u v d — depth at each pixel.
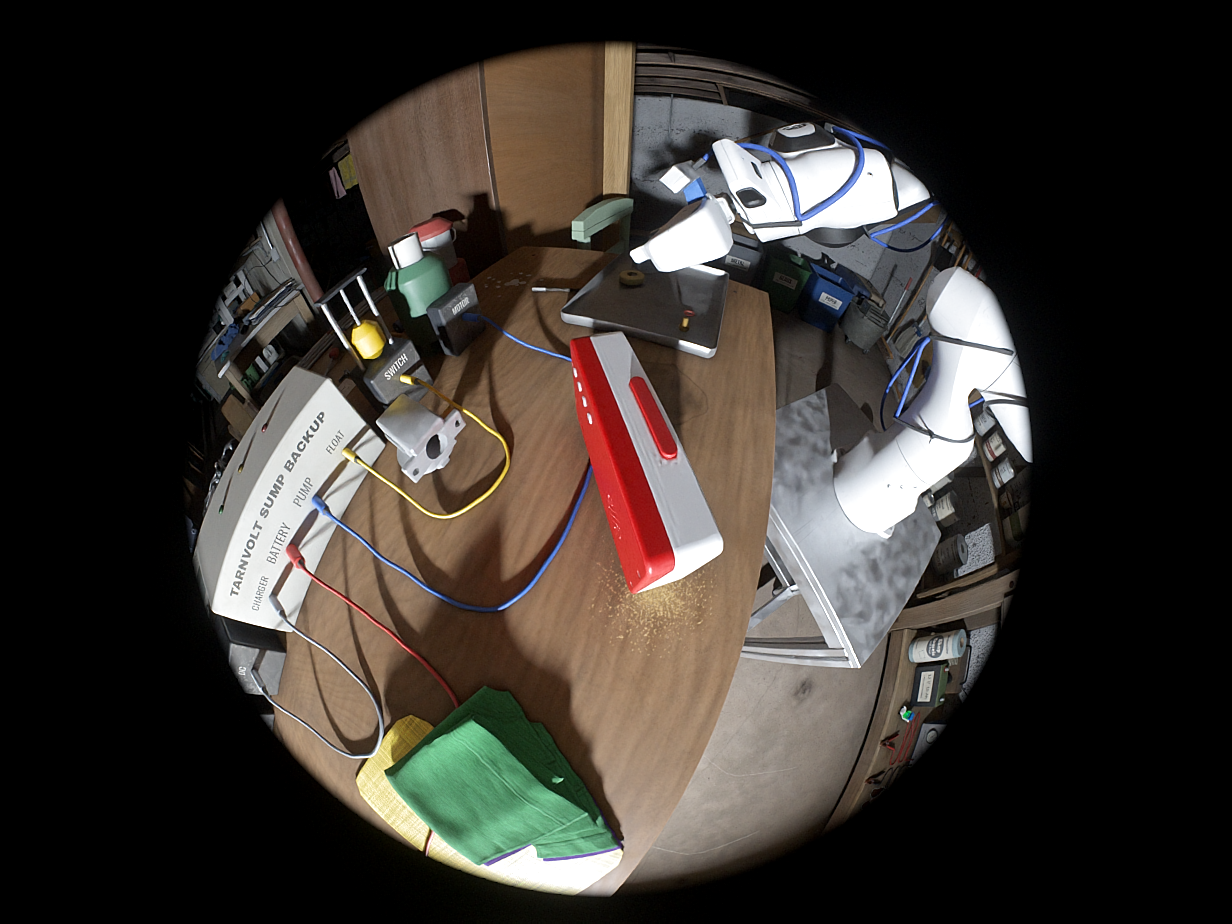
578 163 0.620
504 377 0.330
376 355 0.241
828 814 0.395
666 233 0.213
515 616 0.205
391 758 0.123
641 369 0.192
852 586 0.312
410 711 0.154
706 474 0.269
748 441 0.289
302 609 0.179
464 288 0.307
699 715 0.167
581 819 0.112
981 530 0.649
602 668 0.188
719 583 0.219
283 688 0.124
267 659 0.117
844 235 0.211
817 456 0.421
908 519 0.359
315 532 0.200
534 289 0.432
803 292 1.969
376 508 0.244
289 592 0.165
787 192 0.157
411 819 0.088
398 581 0.211
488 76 0.180
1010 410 0.092
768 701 0.776
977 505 0.717
